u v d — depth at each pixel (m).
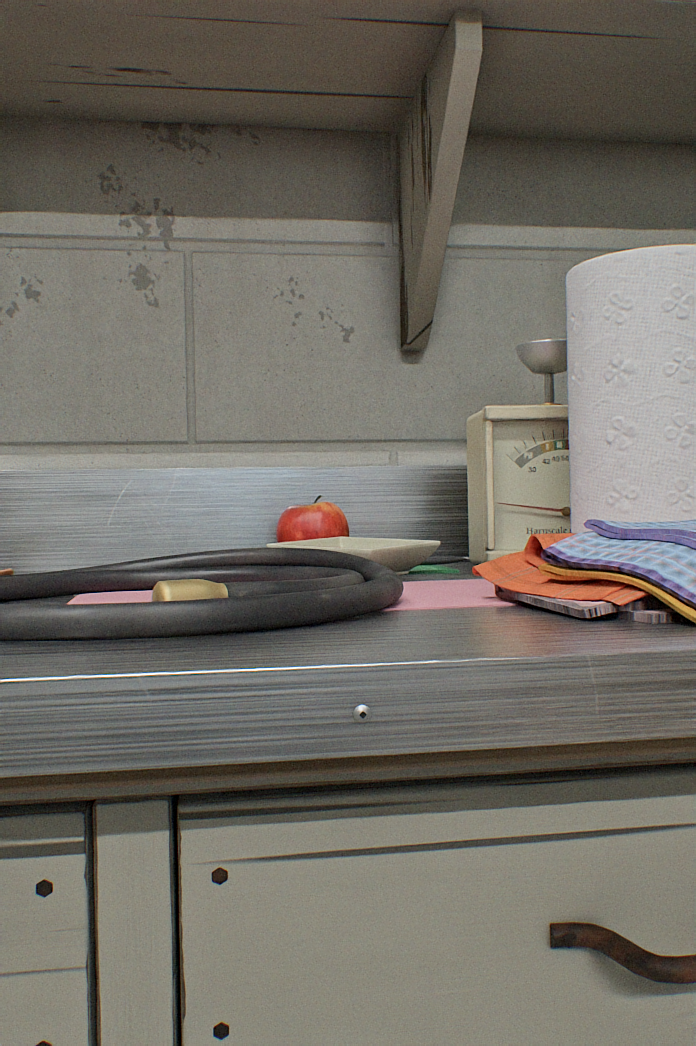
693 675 0.318
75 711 0.288
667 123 0.927
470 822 0.380
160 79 0.815
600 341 0.624
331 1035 0.372
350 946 0.373
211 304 0.915
